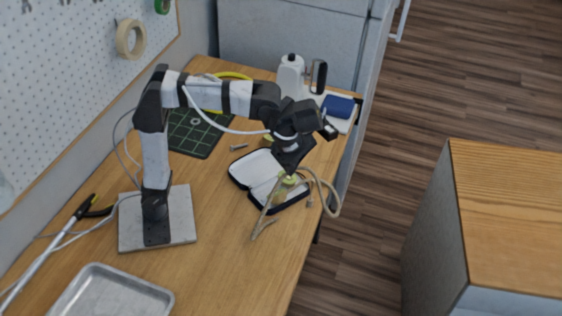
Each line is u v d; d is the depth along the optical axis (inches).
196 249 48.15
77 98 47.15
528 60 141.61
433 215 70.54
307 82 69.51
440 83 130.75
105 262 46.53
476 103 125.15
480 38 149.31
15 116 39.94
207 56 72.92
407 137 114.07
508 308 53.84
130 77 55.42
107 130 55.63
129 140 58.88
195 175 55.32
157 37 58.88
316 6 66.23
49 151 45.27
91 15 45.79
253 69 71.12
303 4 66.91
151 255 47.37
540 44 148.66
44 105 42.92
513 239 55.84
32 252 46.89
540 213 58.94
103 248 47.65
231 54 76.86
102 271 45.15
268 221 50.61
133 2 51.92
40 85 41.76
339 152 59.36
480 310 55.06
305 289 83.84
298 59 61.31
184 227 49.28
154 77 38.12
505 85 131.74
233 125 61.90
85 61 46.79
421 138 114.09
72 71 45.33
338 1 64.62
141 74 57.30
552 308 52.45
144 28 51.53
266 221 50.63
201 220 50.76
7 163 40.51
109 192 52.82
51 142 45.20
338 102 63.37
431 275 66.89
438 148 111.88
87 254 47.06
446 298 58.80
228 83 37.14
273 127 37.90
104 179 54.13
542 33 153.70
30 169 43.43
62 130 46.27
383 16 64.07
